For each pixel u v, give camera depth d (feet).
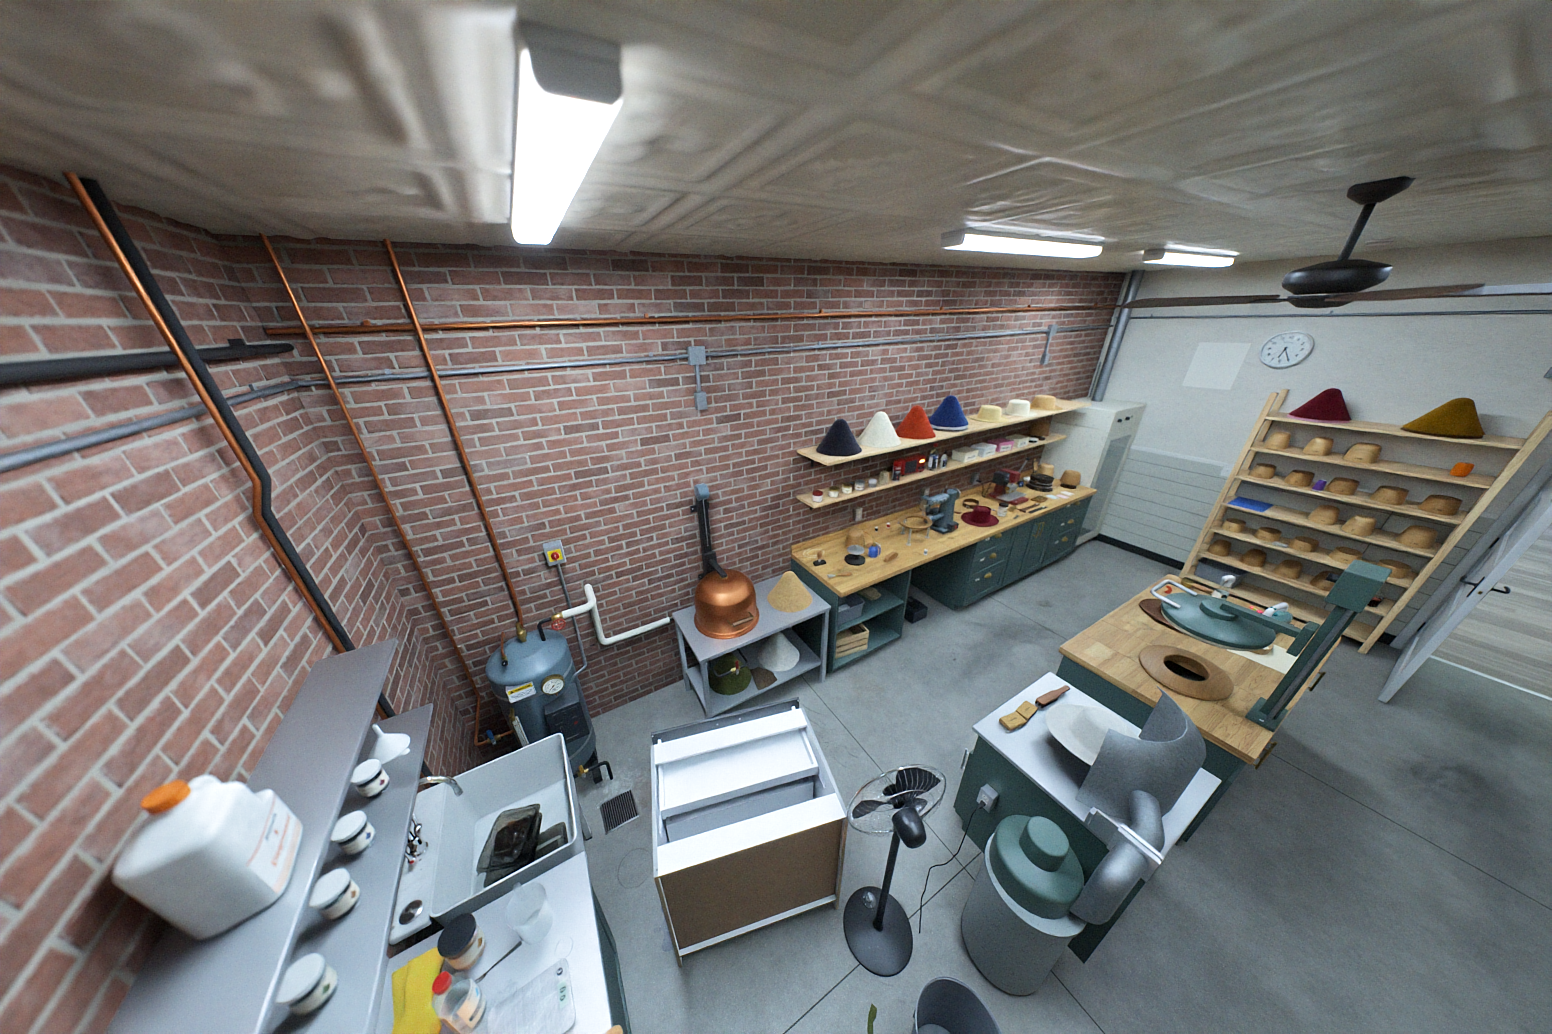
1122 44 1.922
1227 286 12.651
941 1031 5.607
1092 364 15.626
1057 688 7.496
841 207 4.543
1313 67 2.123
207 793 2.481
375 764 4.289
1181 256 9.133
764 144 2.902
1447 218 6.277
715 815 6.556
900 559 10.991
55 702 2.334
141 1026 2.183
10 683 2.178
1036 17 1.723
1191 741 5.302
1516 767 8.530
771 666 10.540
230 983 2.318
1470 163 3.730
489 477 7.194
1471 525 10.165
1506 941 6.238
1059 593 14.197
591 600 8.023
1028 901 5.081
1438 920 6.471
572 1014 3.953
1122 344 15.151
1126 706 7.641
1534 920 6.439
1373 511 11.339
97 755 2.450
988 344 12.313
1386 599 11.433
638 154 2.971
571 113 1.916
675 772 6.588
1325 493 11.344
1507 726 9.346
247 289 5.143
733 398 8.908
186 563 3.356
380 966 3.170
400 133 2.537
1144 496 15.641
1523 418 9.339
